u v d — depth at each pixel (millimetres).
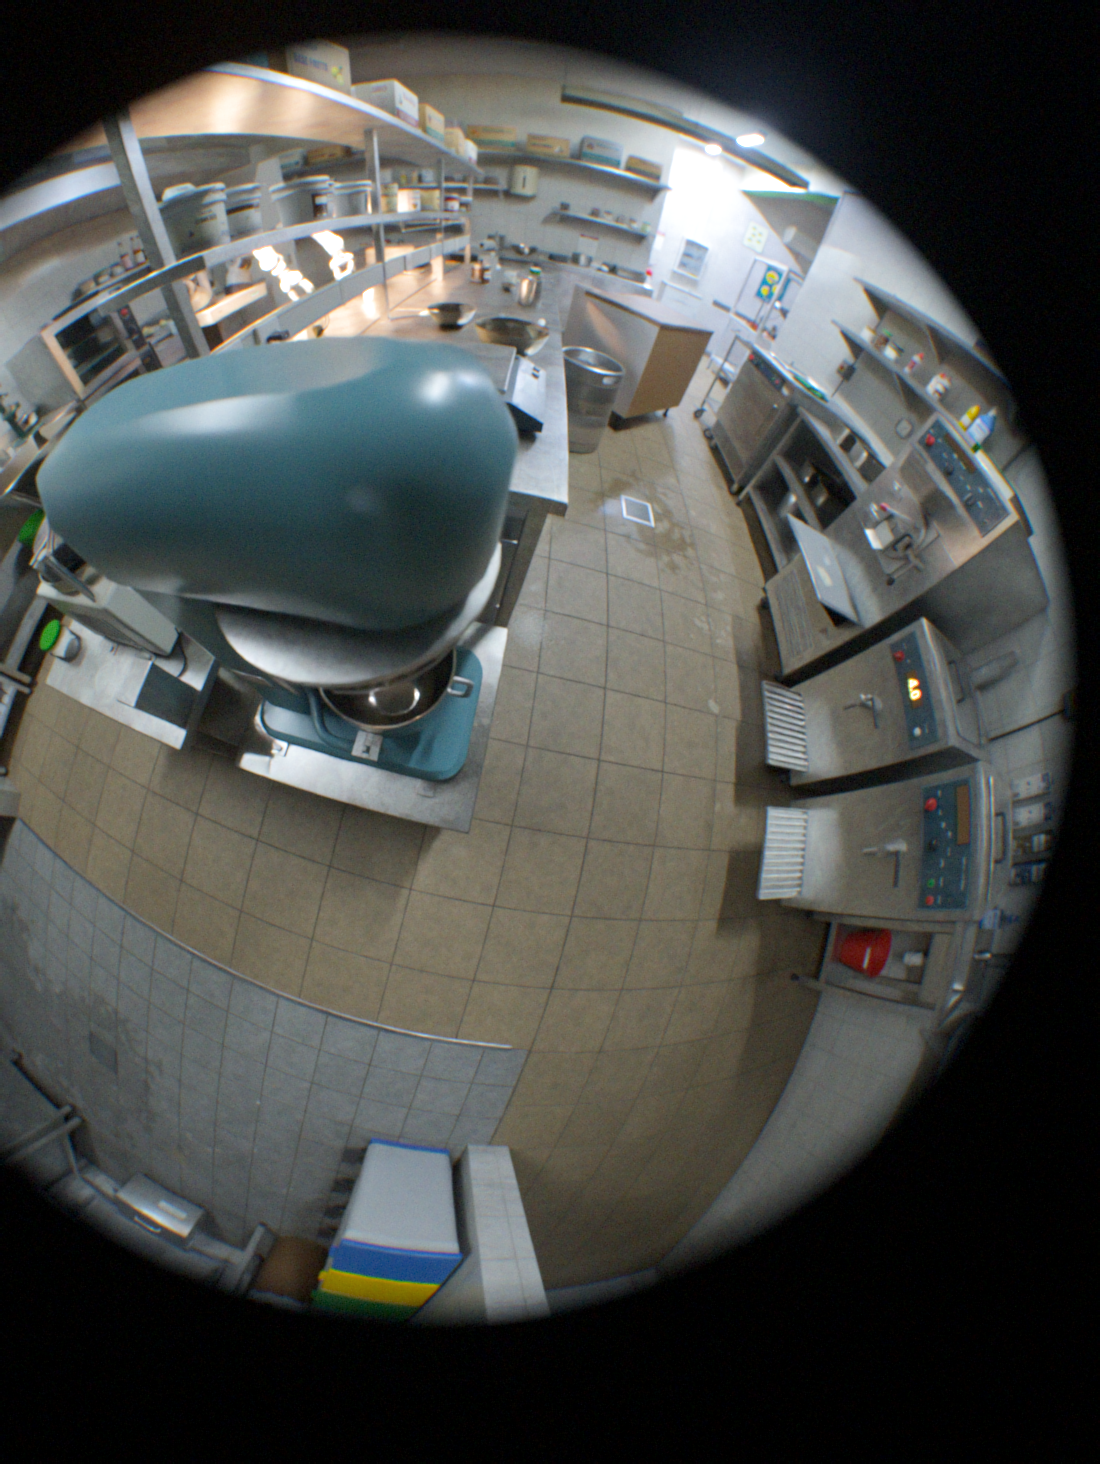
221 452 156
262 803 1242
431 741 814
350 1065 869
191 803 1233
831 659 1007
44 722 1343
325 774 837
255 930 1067
